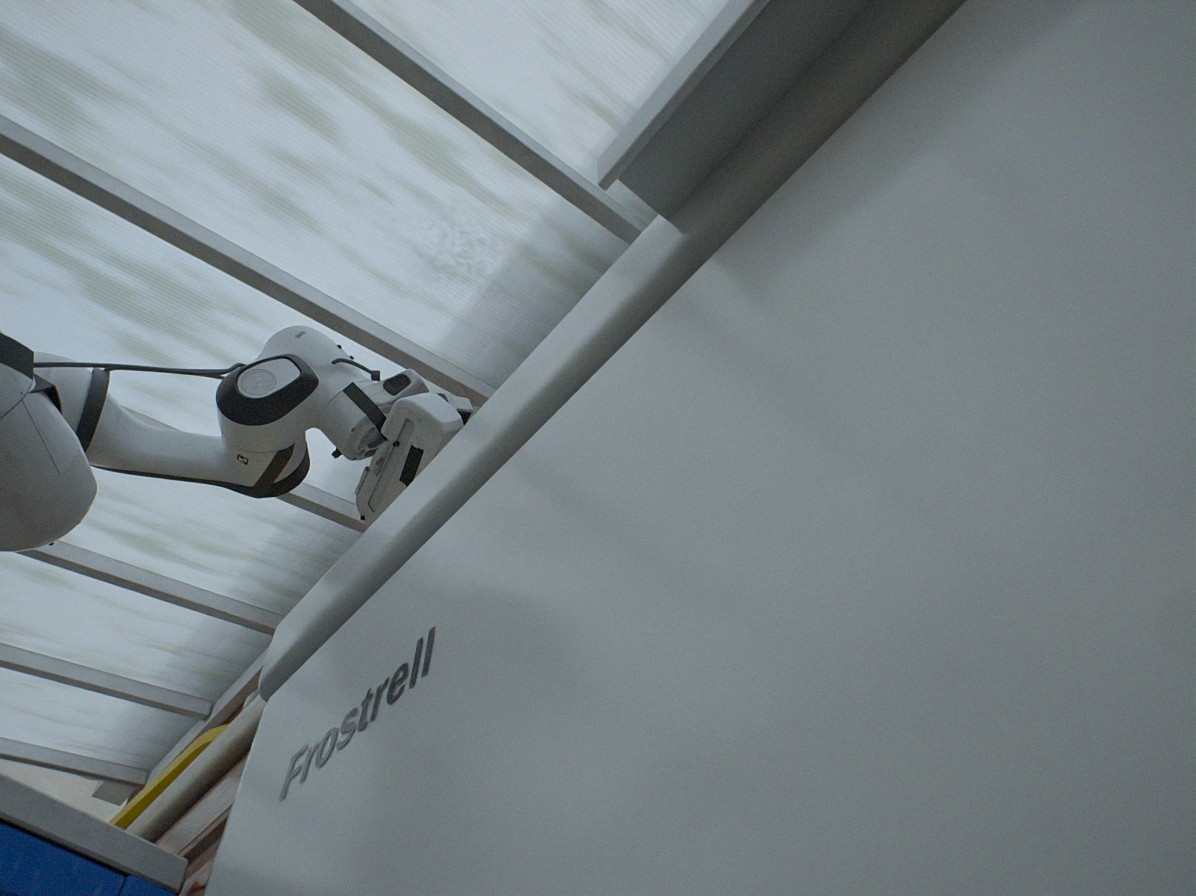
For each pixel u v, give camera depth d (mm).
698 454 233
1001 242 181
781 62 292
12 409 659
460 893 220
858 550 169
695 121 304
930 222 204
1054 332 158
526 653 254
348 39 1657
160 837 698
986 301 176
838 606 166
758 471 208
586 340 334
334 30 1645
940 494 160
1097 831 112
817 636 166
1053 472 143
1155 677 115
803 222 251
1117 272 153
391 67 1699
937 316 185
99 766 3441
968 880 122
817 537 180
